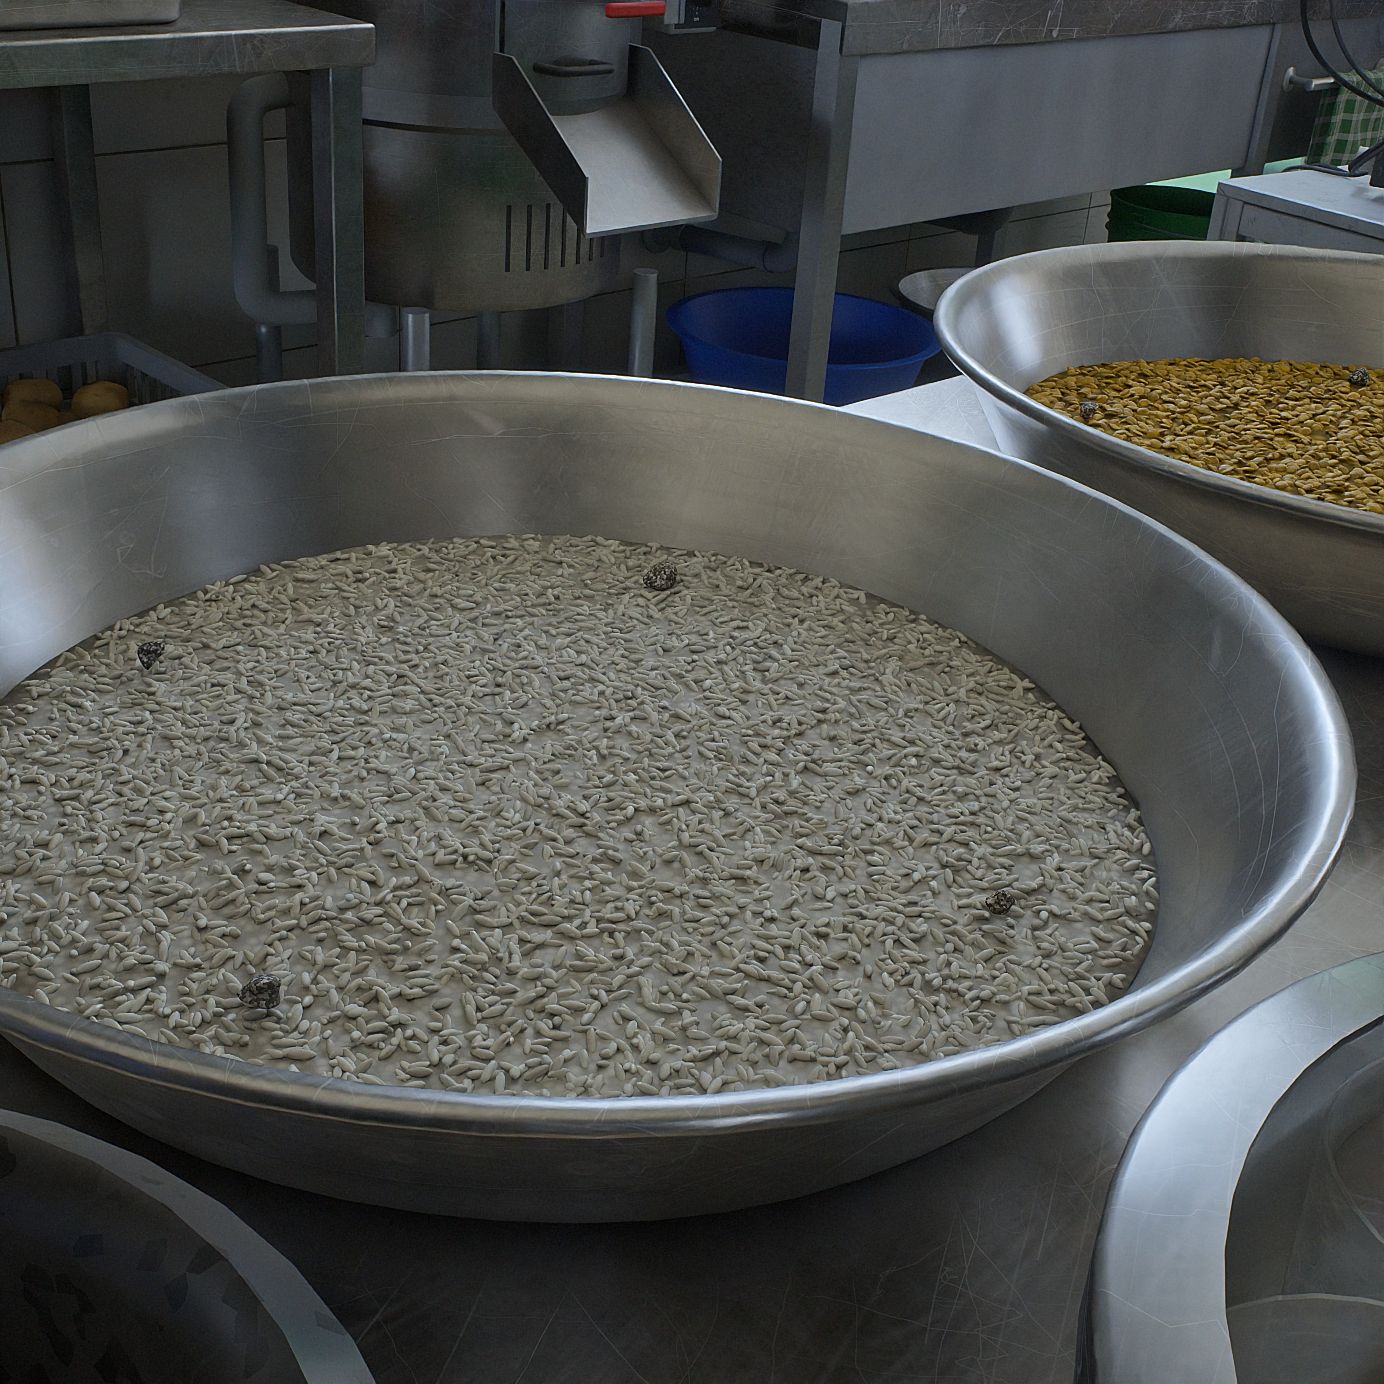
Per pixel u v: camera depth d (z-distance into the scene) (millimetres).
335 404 624
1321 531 602
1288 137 3156
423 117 2080
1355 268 915
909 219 2525
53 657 542
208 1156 369
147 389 2511
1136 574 557
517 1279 359
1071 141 2720
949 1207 386
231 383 2601
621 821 471
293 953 416
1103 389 838
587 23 2097
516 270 2196
